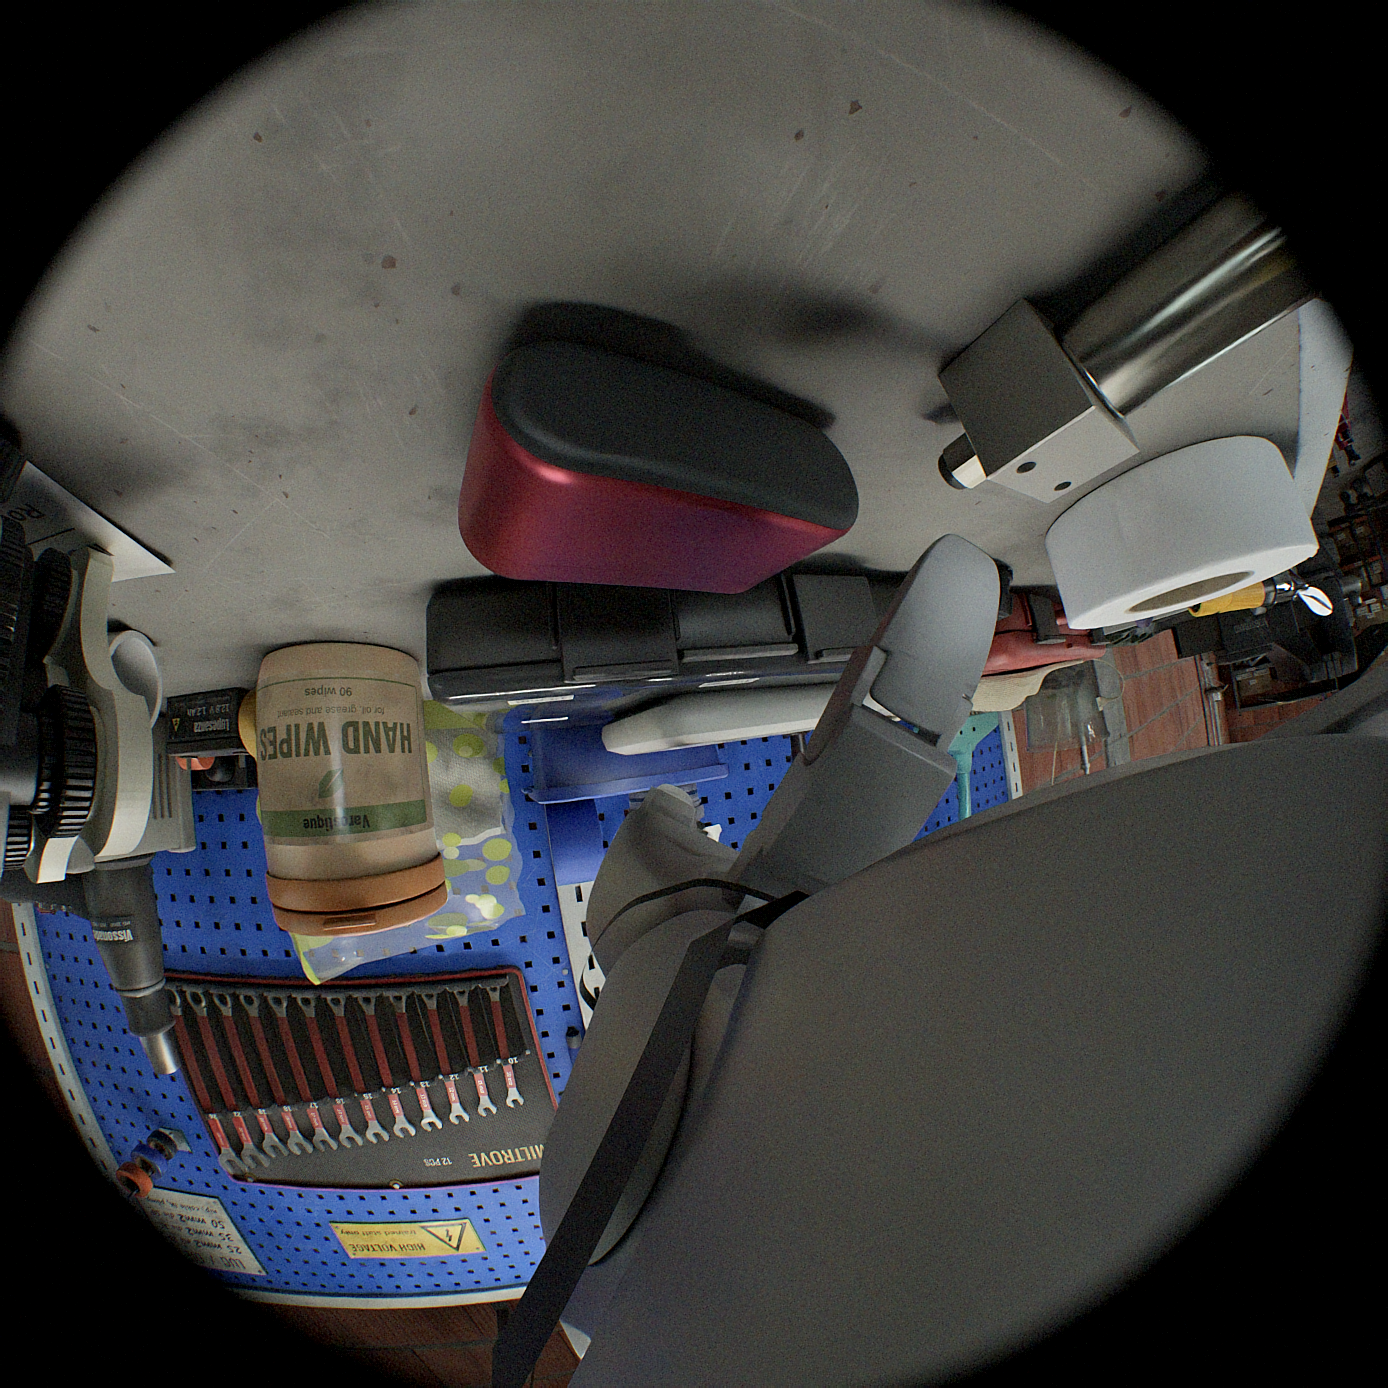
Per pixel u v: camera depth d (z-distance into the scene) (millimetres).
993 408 80
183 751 244
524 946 521
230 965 364
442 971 512
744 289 70
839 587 228
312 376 66
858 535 197
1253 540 86
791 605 229
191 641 168
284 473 90
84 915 165
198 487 79
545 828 564
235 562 120
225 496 87
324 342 59
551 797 383
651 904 95
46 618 53
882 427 118
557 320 72
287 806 194
